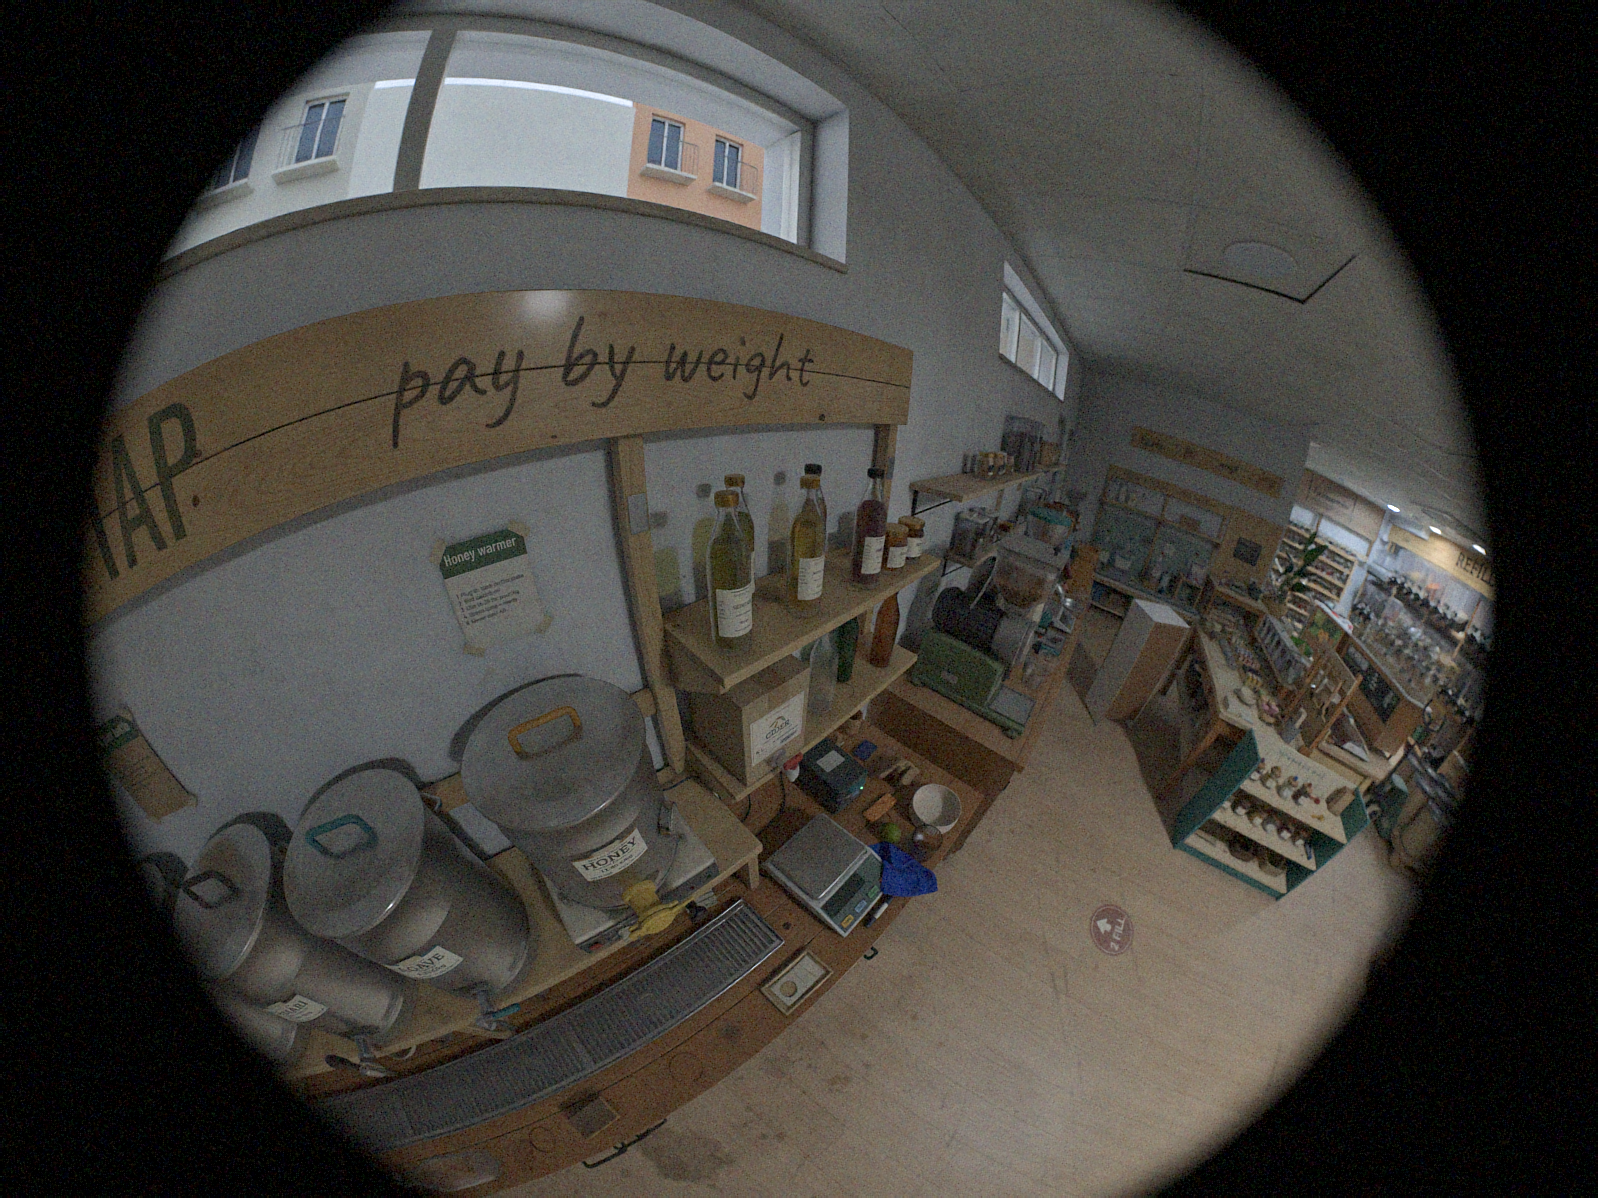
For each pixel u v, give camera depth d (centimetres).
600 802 37.0
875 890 80.2
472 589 44.0
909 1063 73.3
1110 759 197.1
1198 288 80.4
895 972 108.9
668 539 66.2
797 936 72.5
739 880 85.8
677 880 54.0
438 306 24.2
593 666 63.9
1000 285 121.1
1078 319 187.8
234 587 17.2
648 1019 49.6
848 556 96.8
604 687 53.7
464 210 23.1
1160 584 334.9
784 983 61.1
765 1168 37.6
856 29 25.5
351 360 19.7
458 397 30.3
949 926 124.7
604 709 49.2
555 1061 35.3
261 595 20.7
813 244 69.9
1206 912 87.5
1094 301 148.0
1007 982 96.2
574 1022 44.9
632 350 42.5
